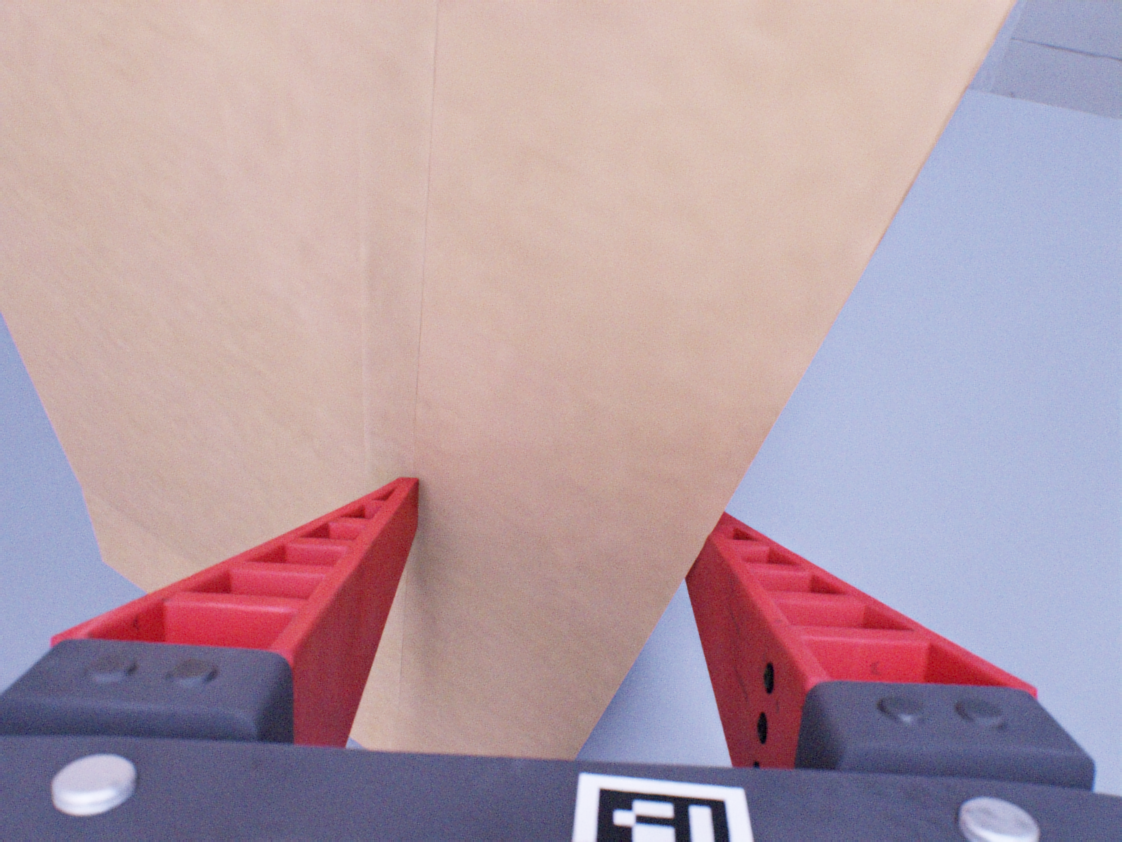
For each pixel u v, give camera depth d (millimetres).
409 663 278
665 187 112
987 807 72
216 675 90
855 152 99
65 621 433
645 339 132
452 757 76
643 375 138
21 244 223
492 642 234
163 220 175
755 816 71
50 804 67
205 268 179
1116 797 78
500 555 199
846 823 71
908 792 75
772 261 114
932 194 527
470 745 302
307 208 148
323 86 127
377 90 123
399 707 315
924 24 87
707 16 95
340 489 218
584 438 155
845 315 491
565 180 119
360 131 130
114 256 198
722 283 119
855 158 100
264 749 75
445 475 187
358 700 135
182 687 87
